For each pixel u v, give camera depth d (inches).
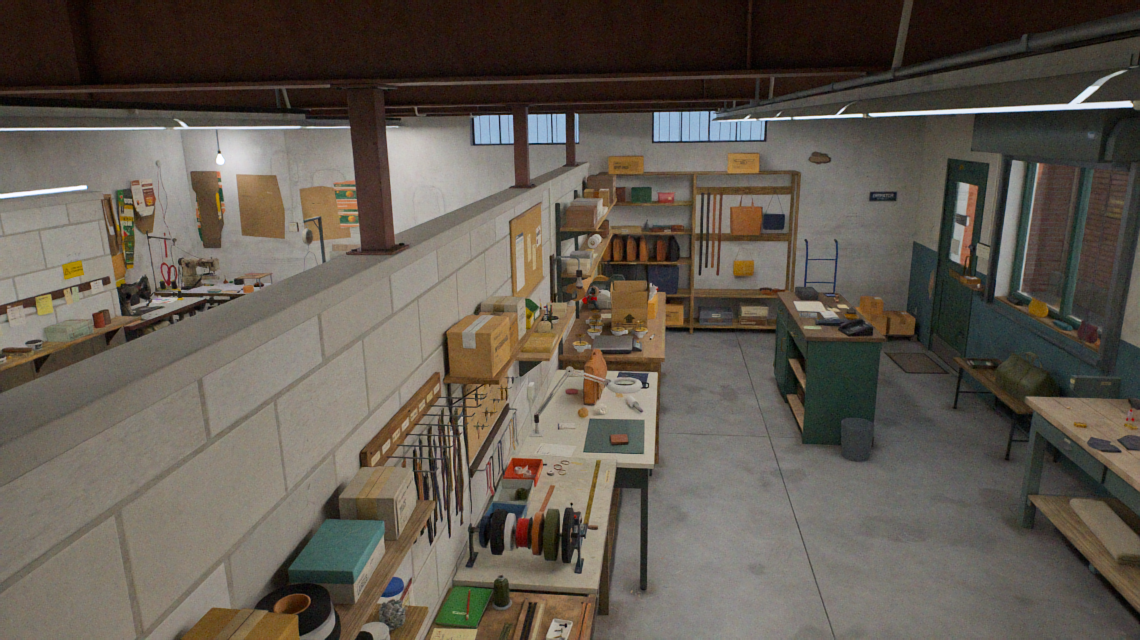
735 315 373.43
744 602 158.96
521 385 162.94
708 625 151.88
